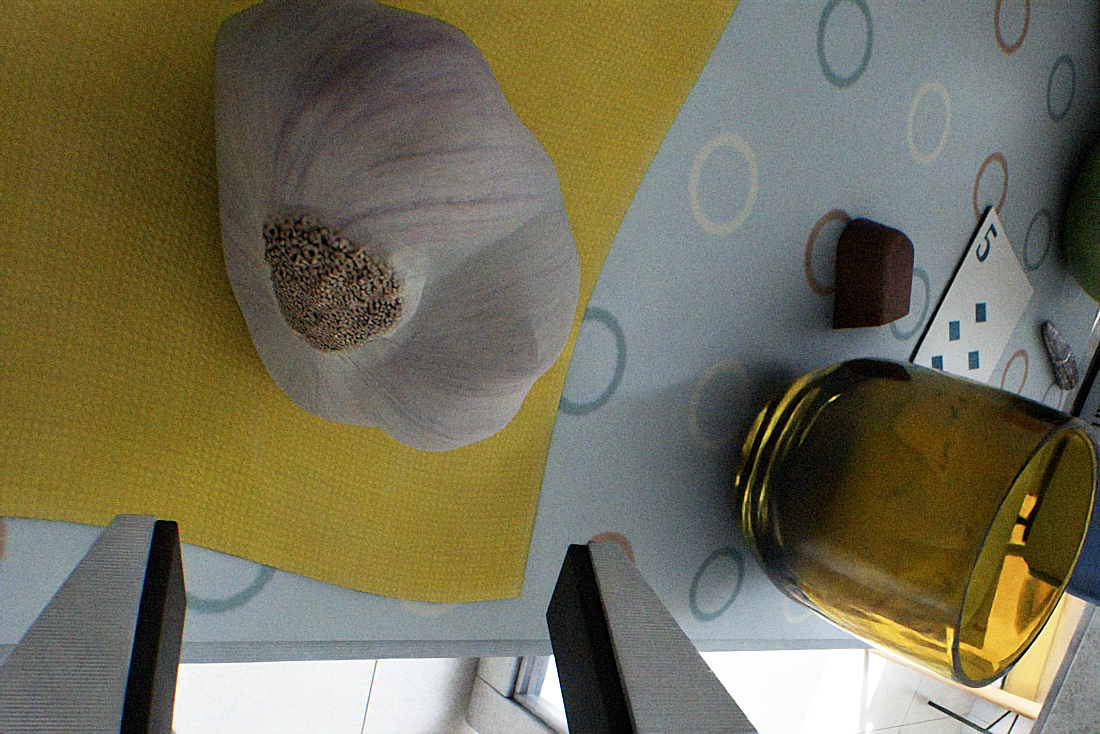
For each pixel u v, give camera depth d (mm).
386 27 94
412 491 180
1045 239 331
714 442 243
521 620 220
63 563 134
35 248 111
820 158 223
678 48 175
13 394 117
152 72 111
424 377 125
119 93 109
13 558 127
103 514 135
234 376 142
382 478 173
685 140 190
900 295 248
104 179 113
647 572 247
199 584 154
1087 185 311
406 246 110
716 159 198
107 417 129
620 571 88
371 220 105
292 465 158
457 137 100
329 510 167
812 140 218
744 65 191
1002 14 249
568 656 88
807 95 209
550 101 161
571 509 216
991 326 326
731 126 197
